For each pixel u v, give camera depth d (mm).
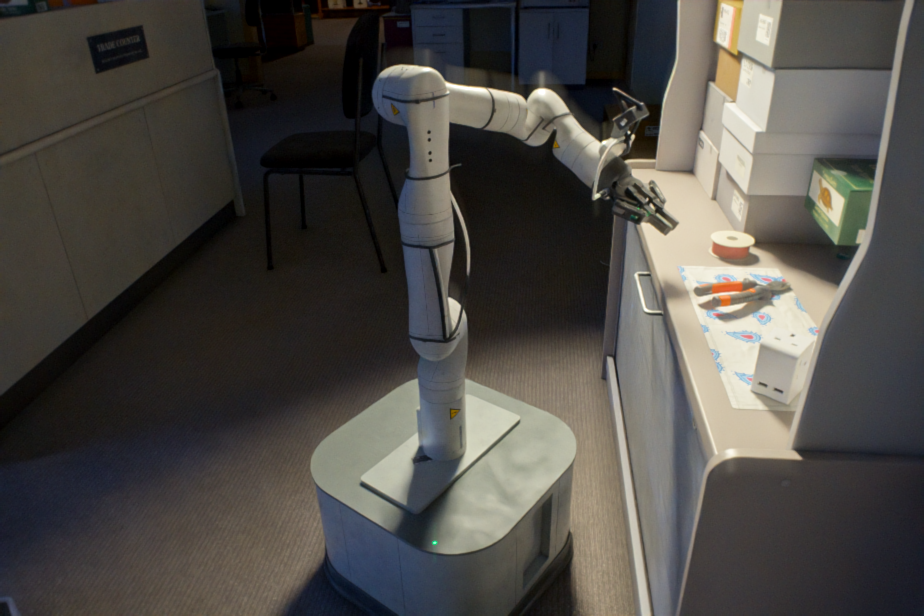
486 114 1165
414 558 1213
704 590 888
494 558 1219
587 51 6578
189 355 2334
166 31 2742
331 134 2975
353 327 2476
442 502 1282
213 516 1669
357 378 2186
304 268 2937
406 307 2601
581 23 5878
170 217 2840
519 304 2599
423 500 1274
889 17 1119
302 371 2230
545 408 2022
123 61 2460
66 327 2221
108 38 2367
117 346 2399
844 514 802
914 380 728
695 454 1006
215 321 2542
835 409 756
